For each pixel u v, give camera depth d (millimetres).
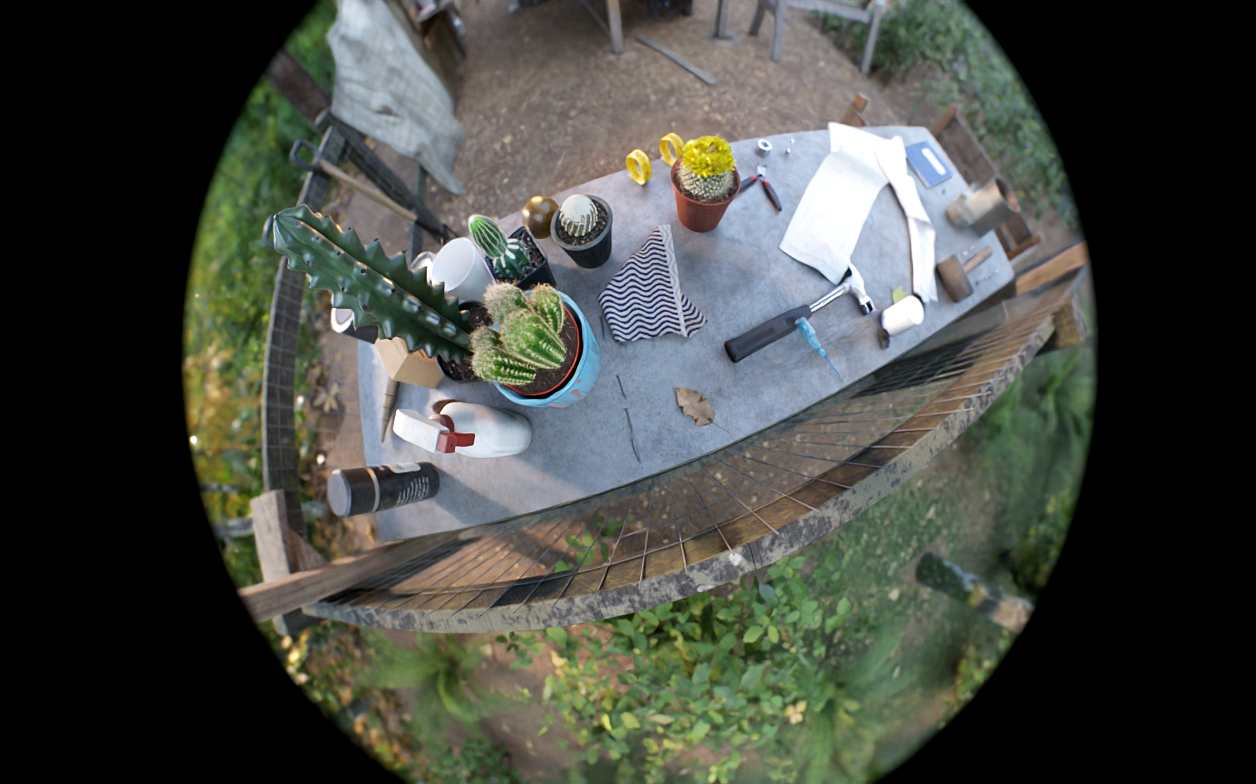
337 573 296
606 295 473
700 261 500
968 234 485
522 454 449
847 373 441
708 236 511
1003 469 1026
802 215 509
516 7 2504
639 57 1912
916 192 473
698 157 372
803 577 1076
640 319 476
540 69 1976
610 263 510
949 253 476
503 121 1824
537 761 867
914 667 826
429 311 274
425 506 436
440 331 301
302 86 1147
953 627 849
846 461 333
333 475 258
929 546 1016
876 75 2054
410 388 487
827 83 1770
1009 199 383
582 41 2051
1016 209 364
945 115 924
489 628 265
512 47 2166
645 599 264
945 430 261
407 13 1079
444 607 279
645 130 1675
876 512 1103
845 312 464
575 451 445
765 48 1907
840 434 1209
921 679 795
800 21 2086
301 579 226
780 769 477
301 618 276
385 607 277
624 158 1625
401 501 347
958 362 545
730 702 471
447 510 433
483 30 2413
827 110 1681
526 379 333
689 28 2026
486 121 1847
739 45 1916
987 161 817
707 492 1205
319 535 1221
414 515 433
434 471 436
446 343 327
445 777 772
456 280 458
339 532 1200
